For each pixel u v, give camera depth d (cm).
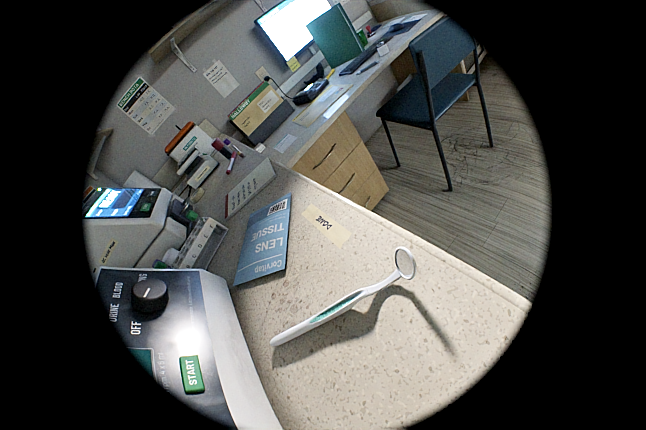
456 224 102.6
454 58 71.3
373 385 13.6
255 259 28.6
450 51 68.9
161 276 22.8
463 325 12.7
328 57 122.8
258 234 31.3
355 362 15.3
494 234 88.7
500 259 81.8
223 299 24.7
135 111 97.1
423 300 15.2
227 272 32.9
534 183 86.9
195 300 21.4
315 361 17.1
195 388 12.7
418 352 13.4
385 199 139.1
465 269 14.6
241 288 28.5
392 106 110.2
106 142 94.0
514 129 108.2
